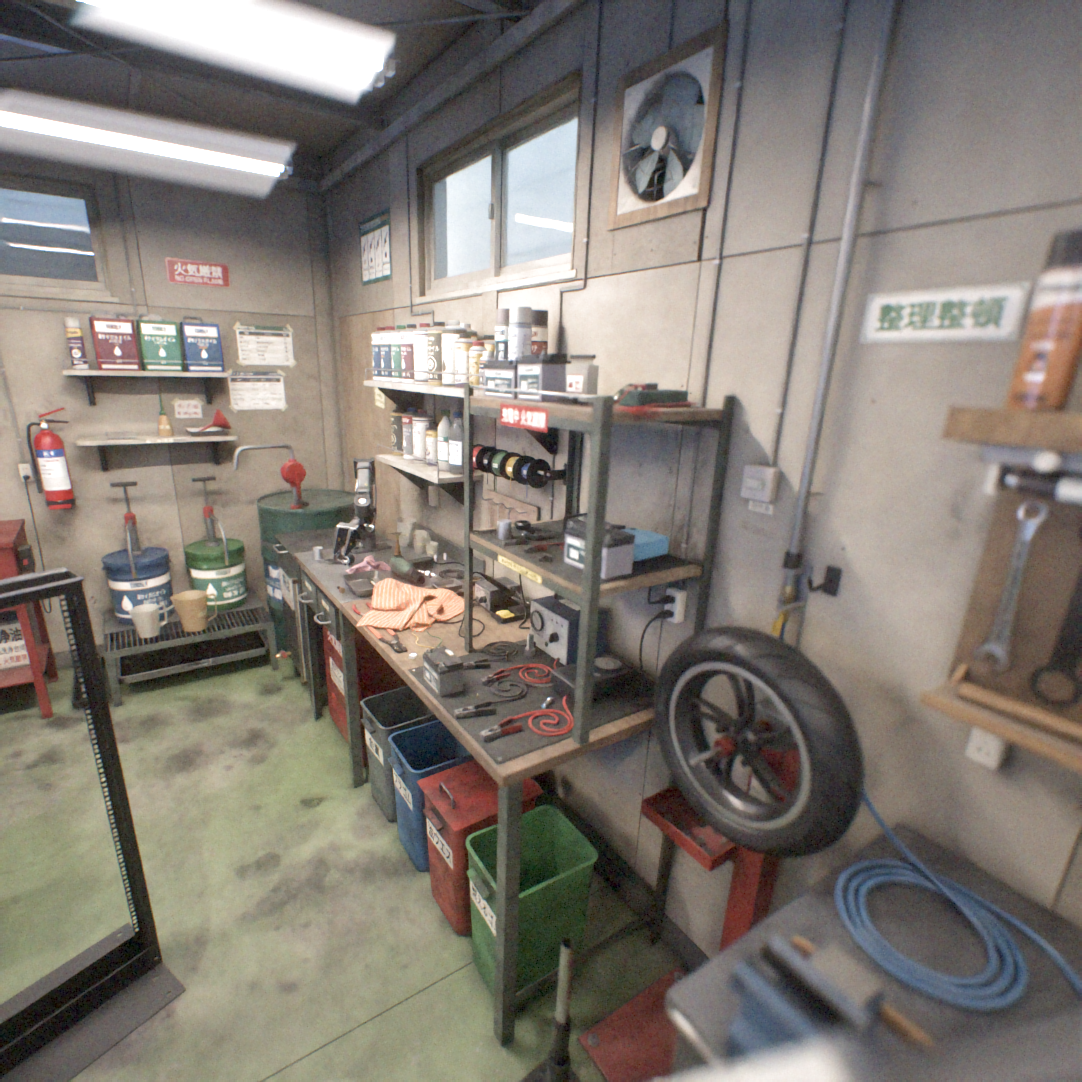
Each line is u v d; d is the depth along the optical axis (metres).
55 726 2.833
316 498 3.599
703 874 1.669
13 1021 1.526
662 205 1.439
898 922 0.961
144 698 3.085
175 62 2.218
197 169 3.043
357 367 3.394
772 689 1.080
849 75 1.064
